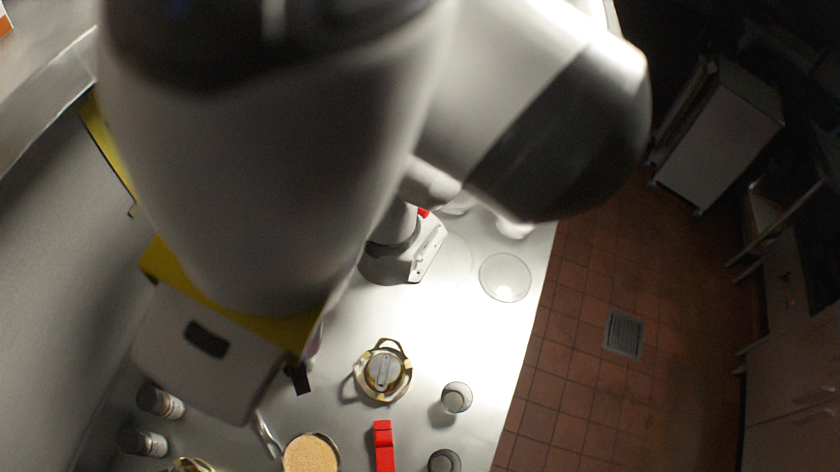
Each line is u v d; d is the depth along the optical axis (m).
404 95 0.070
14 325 0.338
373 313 0.800
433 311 0.818
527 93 0.129
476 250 0.909
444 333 0.795
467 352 0.778
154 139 0.057
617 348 1.897
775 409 1.260
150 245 0.140
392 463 0.624
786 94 1.773
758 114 1.623
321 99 0.058
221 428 0.634
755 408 1.388
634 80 0.130
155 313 0.148
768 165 2.311
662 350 1.777
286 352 0.167
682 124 2.137
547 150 0.135
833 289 1.334
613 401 1.621
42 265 0.375
